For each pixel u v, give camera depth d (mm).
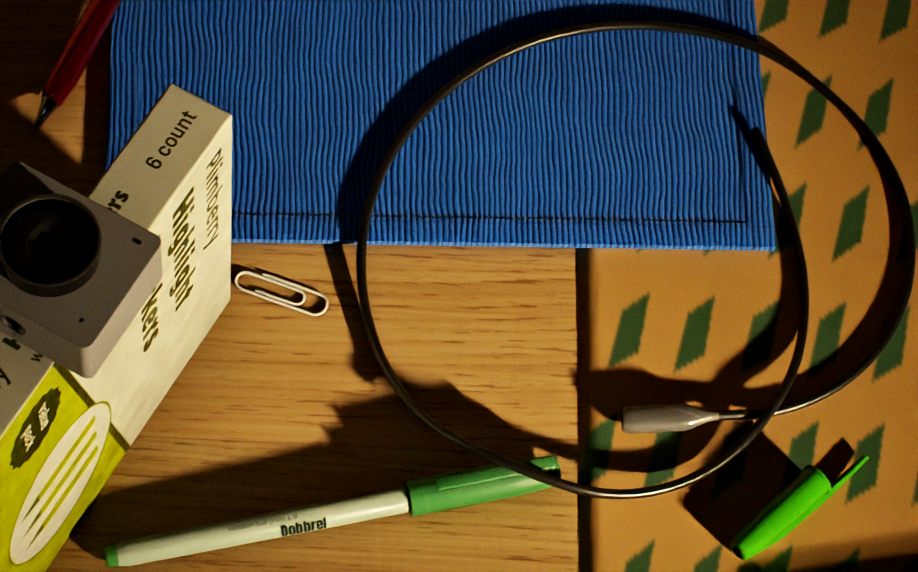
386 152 941
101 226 767
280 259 922
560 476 883
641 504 890
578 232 932
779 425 908
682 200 941
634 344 917
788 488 887
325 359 906
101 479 872
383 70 956
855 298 932
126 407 858
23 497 802
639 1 978
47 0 963
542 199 937
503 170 941
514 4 973
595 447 899
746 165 950
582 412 904
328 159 938
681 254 935
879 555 888
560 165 944
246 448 889
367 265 924
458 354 911
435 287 922
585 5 975
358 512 872
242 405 896
